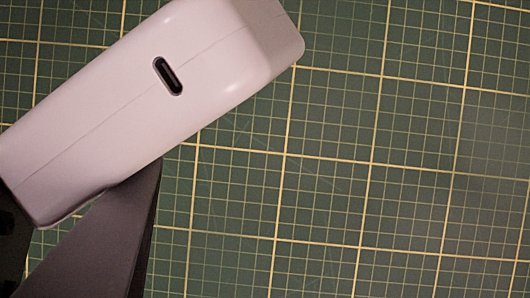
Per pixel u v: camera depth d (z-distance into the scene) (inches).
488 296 14.94
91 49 14.18
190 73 5.11
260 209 14.65
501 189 14.58
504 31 14.09
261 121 14.39
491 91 14.27
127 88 5.25
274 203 14.63
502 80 14.24
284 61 6.06
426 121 14.37
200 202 14.64
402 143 14.44
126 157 5.42
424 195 14.60
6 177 5.76
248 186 14.58
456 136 14.42
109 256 4.19
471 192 14.59
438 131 14.40
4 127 14.42
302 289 14.91
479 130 14.40
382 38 14.13
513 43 14.12
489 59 14.18
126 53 5.18
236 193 14.61
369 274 14.86
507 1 13.99
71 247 4.29
